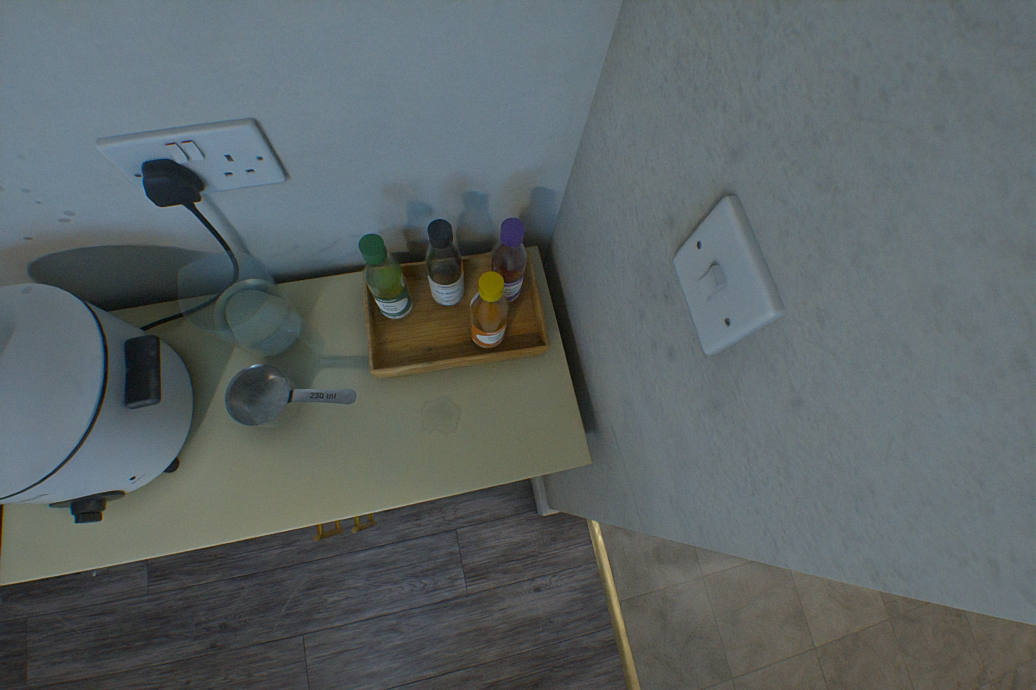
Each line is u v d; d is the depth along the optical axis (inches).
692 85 11.99
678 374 15.75
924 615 56.34
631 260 17.88
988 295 6.14
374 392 24.22
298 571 50.27
